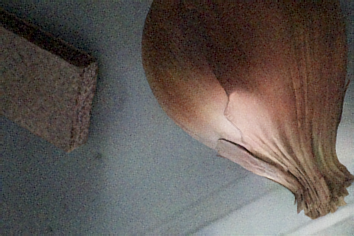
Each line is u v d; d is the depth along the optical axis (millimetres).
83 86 207
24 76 213
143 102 210
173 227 226
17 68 212
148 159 219
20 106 219
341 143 185
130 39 202
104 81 213
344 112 181
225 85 136
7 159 249
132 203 230
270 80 136
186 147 210
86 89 210
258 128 140
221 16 134
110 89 213
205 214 218
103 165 229
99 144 225
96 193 236
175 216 224
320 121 141
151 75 147
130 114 214
